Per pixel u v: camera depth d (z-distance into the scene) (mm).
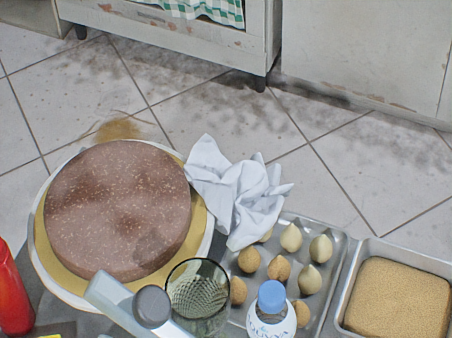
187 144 2471
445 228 2259
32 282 1174
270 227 1133
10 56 2732
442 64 2219
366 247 1170
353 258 1139
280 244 1204
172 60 2695
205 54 2506
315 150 2444
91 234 1075
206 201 1138
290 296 1150
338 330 1071
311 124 2507
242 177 1171
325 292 1150
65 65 2696
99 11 2562
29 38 2784
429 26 2147
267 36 2390
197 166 1187
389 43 2245
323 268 1177
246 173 1170
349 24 2256
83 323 1132
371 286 1133
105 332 1123
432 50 2199
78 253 1061
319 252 1159
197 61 2688
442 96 2300
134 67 2680
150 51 2724
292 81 2594
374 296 1122
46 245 1112
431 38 2172
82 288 1069
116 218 1087
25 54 2735
